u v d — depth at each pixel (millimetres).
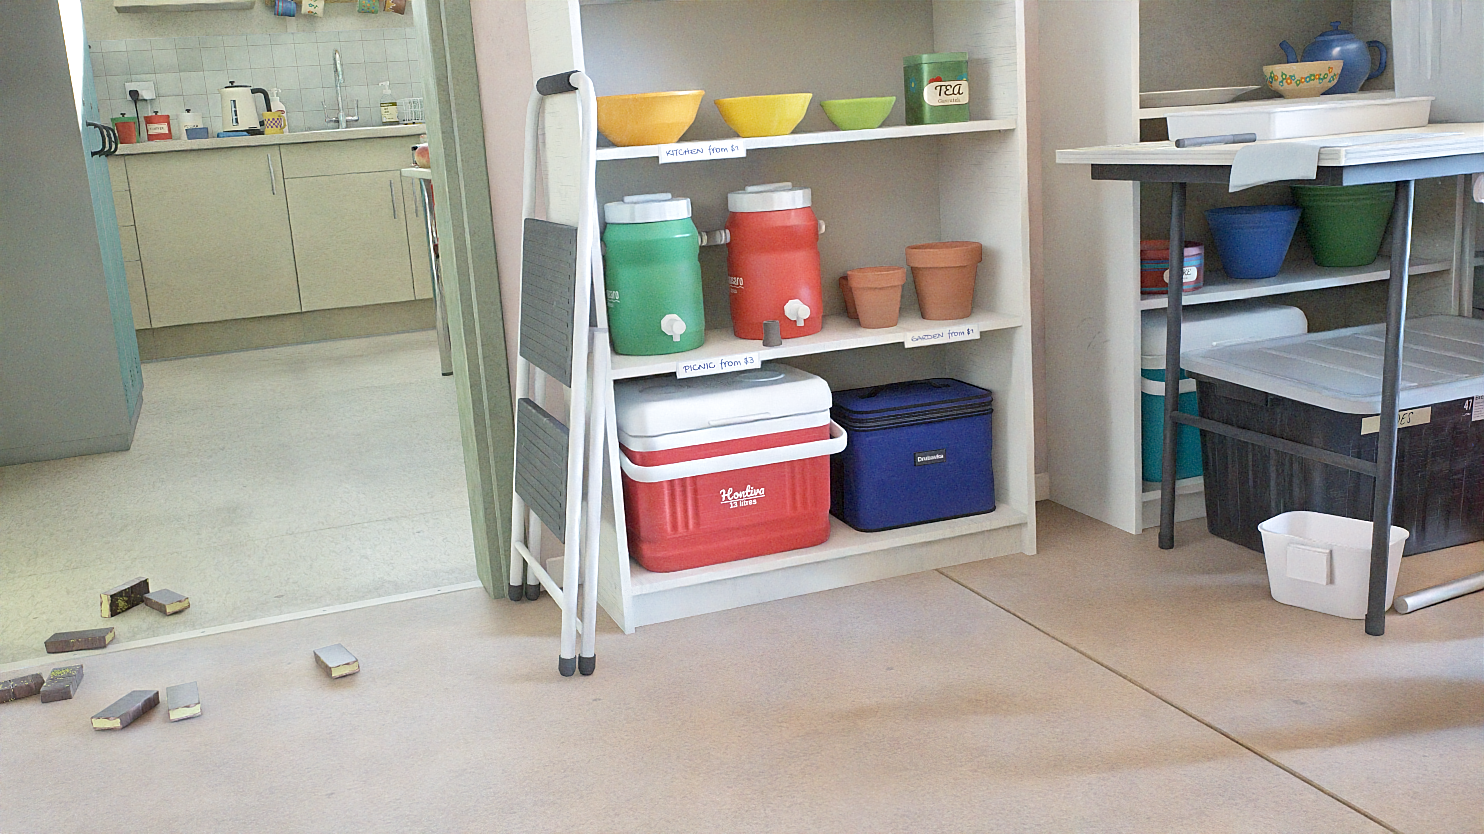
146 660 2363
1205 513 2750
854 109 2362
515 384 2495
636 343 2348
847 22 2590
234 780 1888
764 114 2321
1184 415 2485
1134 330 2586
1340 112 2284
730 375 2522
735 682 2100
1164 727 1854
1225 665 2039
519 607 2499
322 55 6326
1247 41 2909
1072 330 2773
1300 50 2961
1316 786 1677
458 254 2415
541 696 2098
